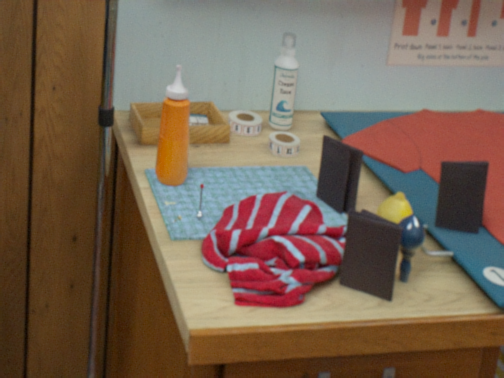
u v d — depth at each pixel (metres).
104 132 1.505
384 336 1.156
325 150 1.451
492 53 1.942
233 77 1.834
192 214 1.388
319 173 1.471
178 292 1.181
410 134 1.733
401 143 1.684
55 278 1.906
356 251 1.209
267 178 1.537
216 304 1.161
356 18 1.854
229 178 1.525
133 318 1.685
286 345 1.128
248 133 1.725
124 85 1.790
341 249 1.233
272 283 1.167
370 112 1.848
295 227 1.247
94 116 1.821
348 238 1.210
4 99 1.772
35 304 1.913
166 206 1.406
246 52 1.825
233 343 1.110
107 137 1.509
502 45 1.941
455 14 1.896
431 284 1.252
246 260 1.213
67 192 1.856
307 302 1.183
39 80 1.776
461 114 1.874
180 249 1.290
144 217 1.425
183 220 1.366
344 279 1.226
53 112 1.801
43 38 1.754
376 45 1.881
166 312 1.380
